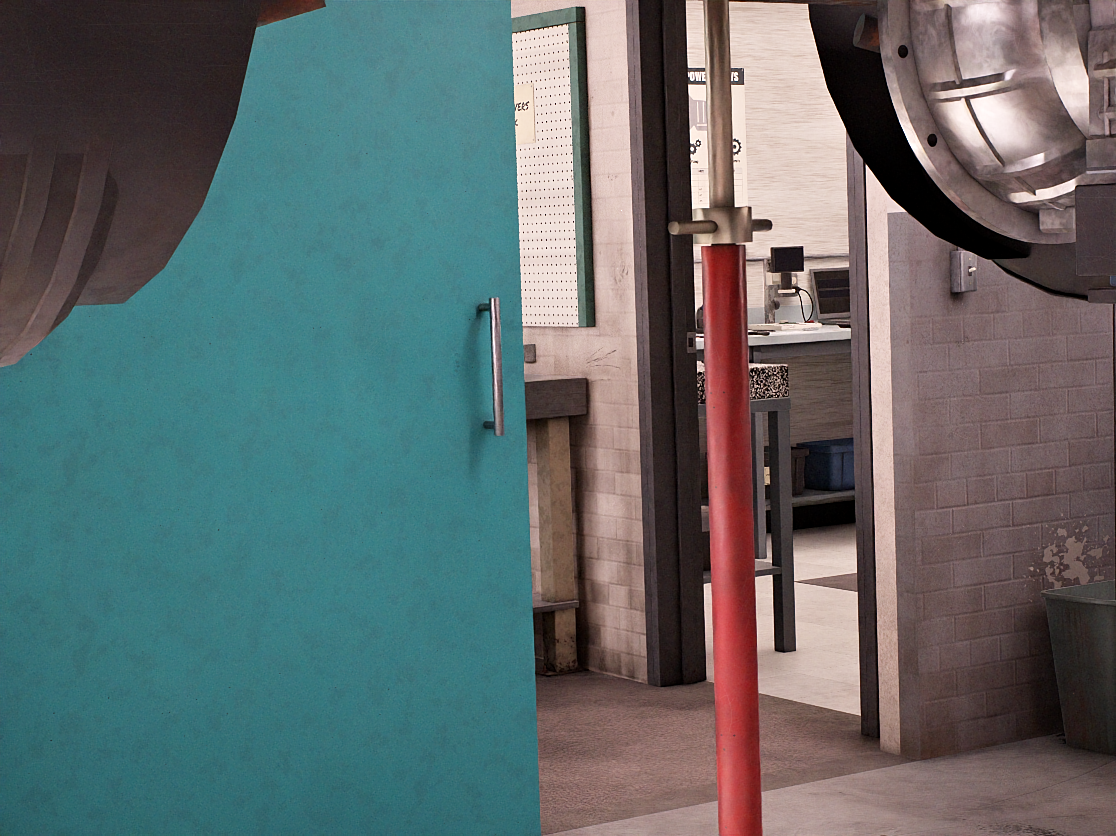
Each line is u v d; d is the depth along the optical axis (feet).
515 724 16.844
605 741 20.423
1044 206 6.797
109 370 15.042
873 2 9.284
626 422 22.982
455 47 16.328
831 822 17.355
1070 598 19.258
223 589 15.546
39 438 14.807
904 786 18.393
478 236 16.497
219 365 15.459
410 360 16.243
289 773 15.873
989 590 19.602
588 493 23.620
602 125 22.964
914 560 19.158
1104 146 6.223
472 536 16.578
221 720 15.580
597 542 23.549
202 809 15.533
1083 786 18.188
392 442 16.194
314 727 15.961
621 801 18.229
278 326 15.681
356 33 15.903
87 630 15.038
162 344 15.233
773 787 18.513
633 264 22.697
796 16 34.088
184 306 15.305
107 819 15.170
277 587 15.762
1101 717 19.215
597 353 23.313
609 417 23.218
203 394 15.406
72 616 14.979
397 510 16.239
